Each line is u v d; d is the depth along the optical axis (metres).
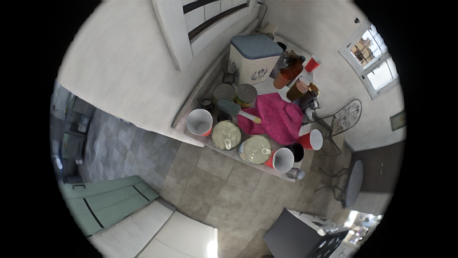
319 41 0.512
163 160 1.274
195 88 0.414
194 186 1.235
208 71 0.436
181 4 0.103
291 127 0.466
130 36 0.082
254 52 0.330
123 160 1.198
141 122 0.217
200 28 0.227
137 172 1.191
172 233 0.664
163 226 0.696
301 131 0.512
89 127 1.198
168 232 0.649
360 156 1.142
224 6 0.227
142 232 0.432
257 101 0.496
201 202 1.192
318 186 1.308
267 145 0.370
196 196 1.206
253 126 0.467
